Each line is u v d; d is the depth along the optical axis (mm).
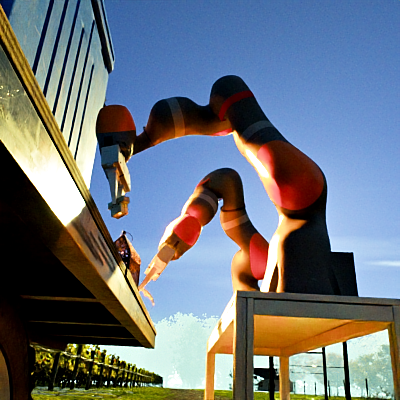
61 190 402
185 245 1775
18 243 657
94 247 555
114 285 723
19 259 745
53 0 1254
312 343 1622
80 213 475
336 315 992
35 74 1155
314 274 1119
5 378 716
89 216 518
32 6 1103
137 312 1082
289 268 1139
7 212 536
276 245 1204
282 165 1220
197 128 1496
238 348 952
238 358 944
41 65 1193
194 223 1828
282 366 2116
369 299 1007
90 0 1634
